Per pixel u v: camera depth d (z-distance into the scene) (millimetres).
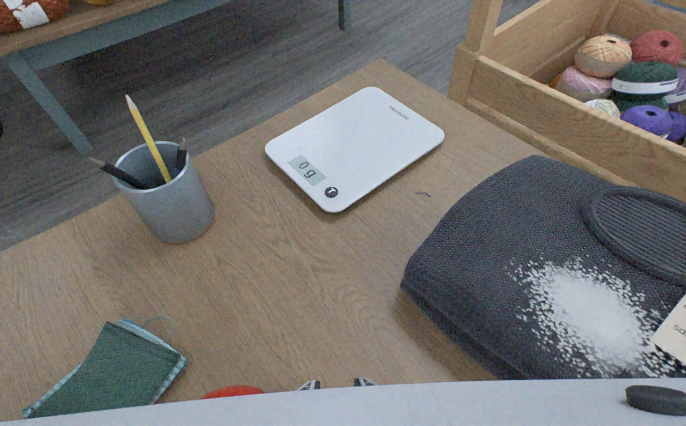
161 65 2135
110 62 2161
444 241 434
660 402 51
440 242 434
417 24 2261
